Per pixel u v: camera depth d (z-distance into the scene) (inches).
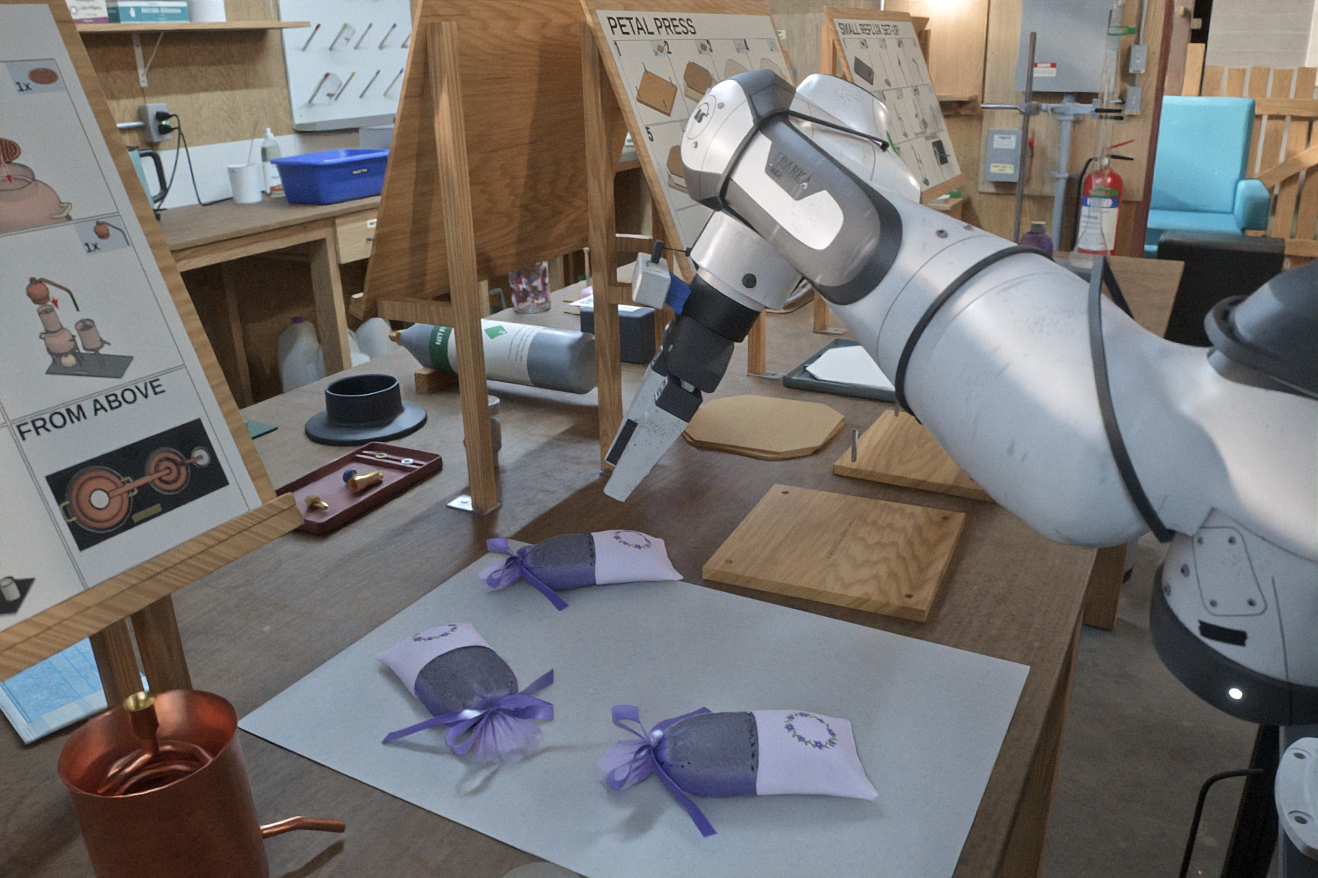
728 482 44.10
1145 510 16.64
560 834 24.44
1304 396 14.88
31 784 26.39
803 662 31.05
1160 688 86.15
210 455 21.64
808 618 33.43
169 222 115.80
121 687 27.81
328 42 145.37
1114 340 17.32
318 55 144.19
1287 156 224.22
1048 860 68.33
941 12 158.21
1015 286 19.00
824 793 24.91
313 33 139.48
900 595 33.82
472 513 41.81
